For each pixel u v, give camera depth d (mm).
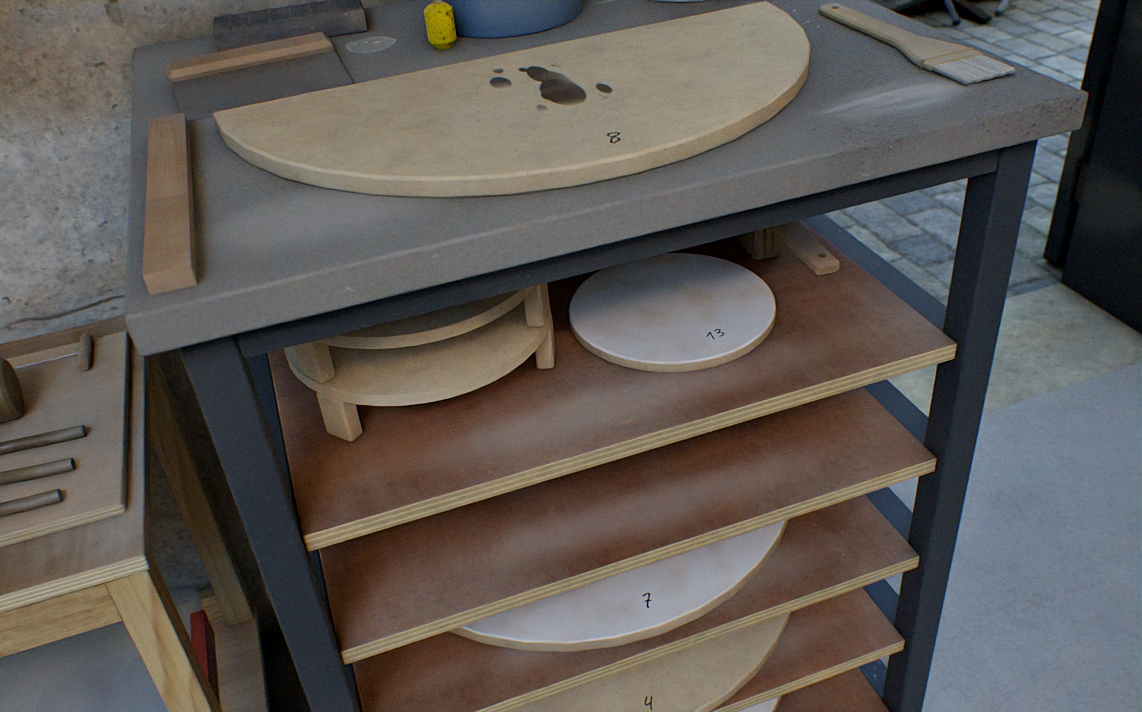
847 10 938
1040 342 2017
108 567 816
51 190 1089
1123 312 2042
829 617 1160
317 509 777
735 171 686
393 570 903
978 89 773
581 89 792
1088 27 3523
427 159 702
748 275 994
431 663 981
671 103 754
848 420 1028
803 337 919
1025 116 743
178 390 1266
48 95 1039
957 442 953
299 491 796
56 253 1126
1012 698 1357
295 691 1453
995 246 832
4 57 1007
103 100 1060
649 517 934
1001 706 1348
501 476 793
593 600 1011
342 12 1004
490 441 830
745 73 795
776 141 722
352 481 801
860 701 1220
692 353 891
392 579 894
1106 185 2000
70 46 1023
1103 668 1385
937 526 1014
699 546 918
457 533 935
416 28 1019
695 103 751
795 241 945
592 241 669
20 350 1098
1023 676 1384
